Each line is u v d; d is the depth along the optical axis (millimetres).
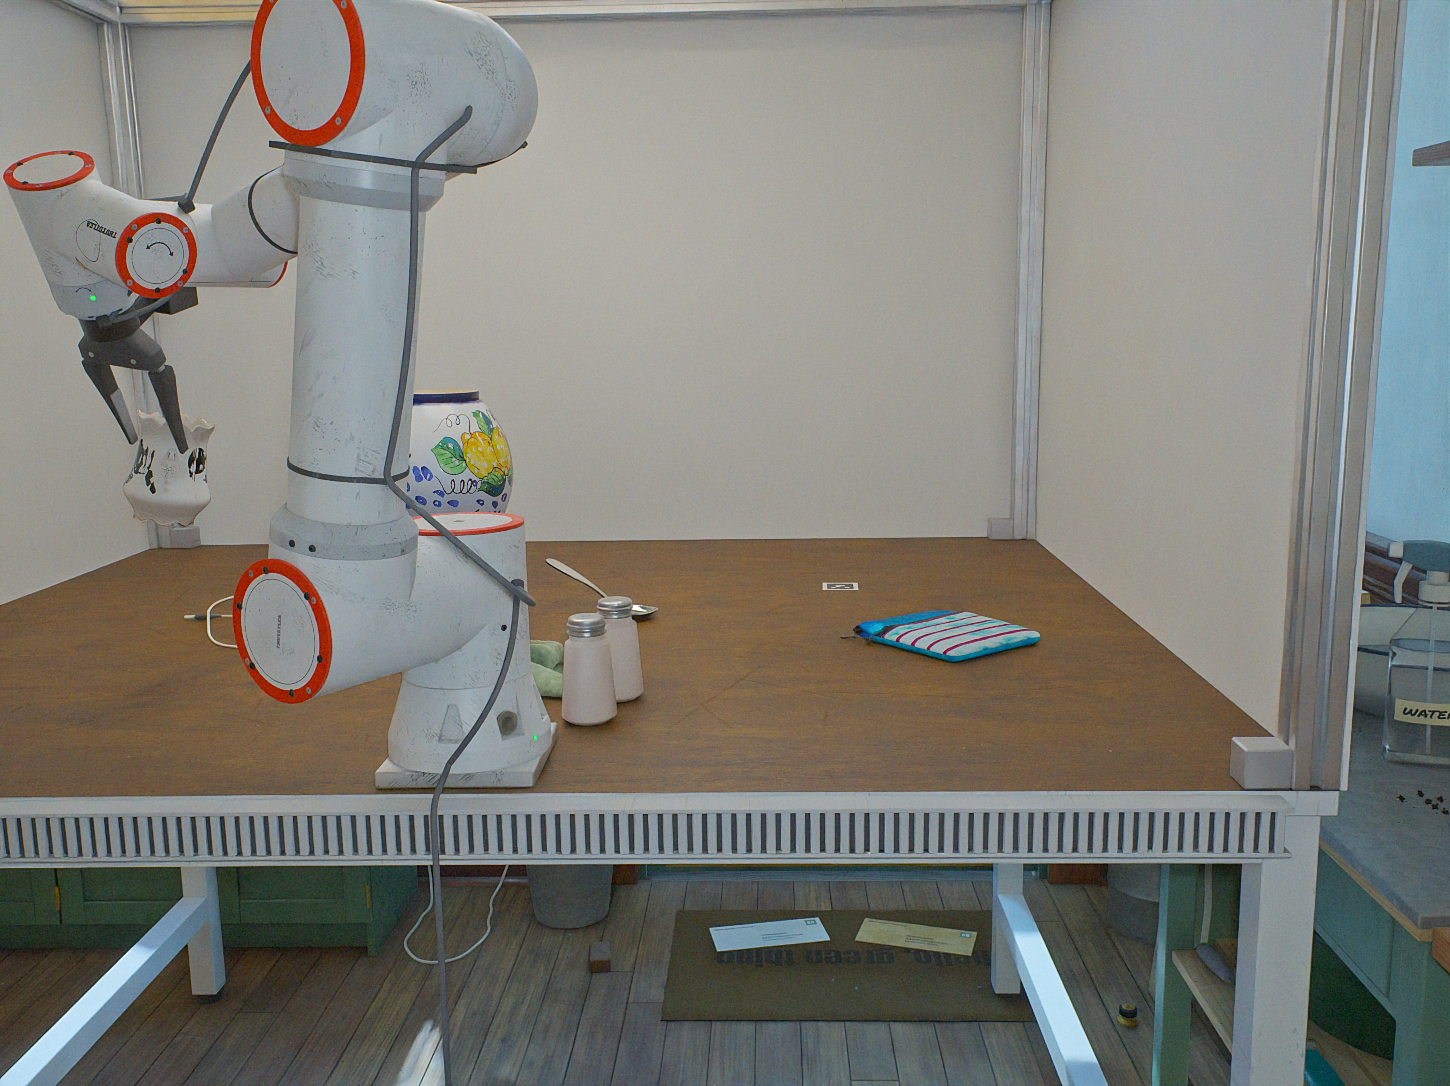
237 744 1278
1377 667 1567
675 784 1148
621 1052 2349
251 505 2420
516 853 1112
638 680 1399
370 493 1004
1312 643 1089
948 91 2255
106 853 1122
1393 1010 1190
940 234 2298
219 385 2381
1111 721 1306
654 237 2312
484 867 3050
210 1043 2405
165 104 2295
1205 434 1439
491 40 980
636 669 1396
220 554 2331
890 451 2369
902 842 1099
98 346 1346
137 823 1118
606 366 2356
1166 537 1582
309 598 994
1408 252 2100
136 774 1198
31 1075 1918
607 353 2351
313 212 945
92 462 2202
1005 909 2391
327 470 990
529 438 2383
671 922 2848
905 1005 2473
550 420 2376
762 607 1840
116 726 1342
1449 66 1974
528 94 1017
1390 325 2161
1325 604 1092
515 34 2258
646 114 2275
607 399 2366
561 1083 2259
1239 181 1332
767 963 2640
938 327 2327
